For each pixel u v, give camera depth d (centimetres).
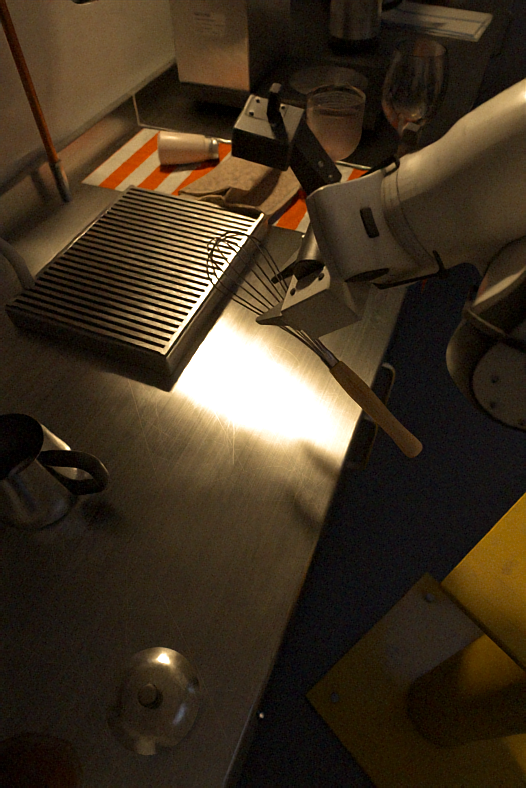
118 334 62.4
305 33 135.0
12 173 81.1
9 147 79.0
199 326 66.1
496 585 46.5
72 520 51.5
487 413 30.8
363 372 62.7
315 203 34.0
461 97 109.6
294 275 43.0
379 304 70.0
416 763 109.6
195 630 45.0
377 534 142.9
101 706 41.5
